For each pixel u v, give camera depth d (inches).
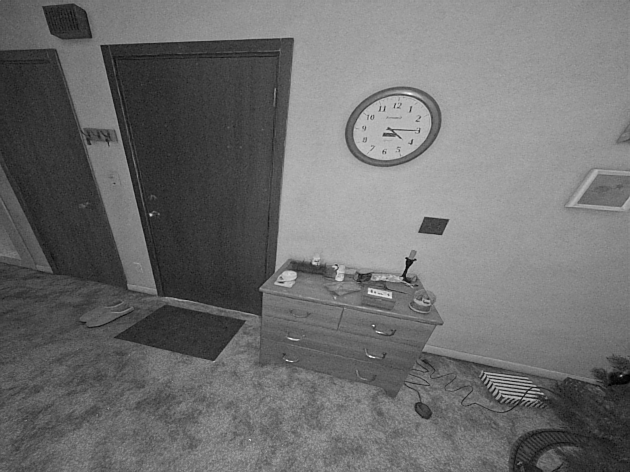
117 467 32.33
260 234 56.06
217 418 39.79
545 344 51.29
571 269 43.27
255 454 35.13
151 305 70.16
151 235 64.72
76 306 66.75
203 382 46.27
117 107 49.65
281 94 41.24
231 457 34.52
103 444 34.83
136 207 61.47
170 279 71.09
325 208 49.26
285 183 48.89
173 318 64.82
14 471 31.07
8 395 40.72
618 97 32.12
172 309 68.85
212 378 47.32
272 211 51.99
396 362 41.10
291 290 41.14
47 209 70.08
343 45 36.59
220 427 38.43
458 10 32.02
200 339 57.69
